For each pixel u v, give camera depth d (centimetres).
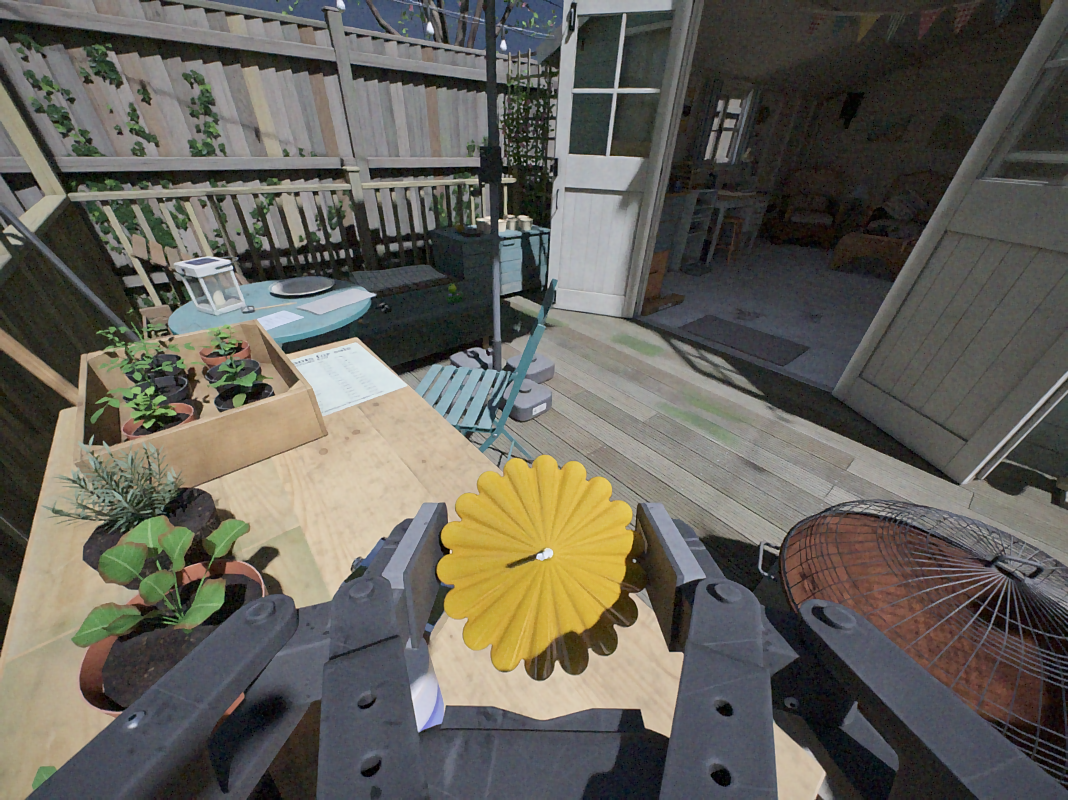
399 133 313.5
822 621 7.4
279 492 61.9
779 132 535.3
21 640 43.2
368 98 290.5
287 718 7.8
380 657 6.3
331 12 252.8
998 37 449.8
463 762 5.3
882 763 6.8
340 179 301.8
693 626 7.4
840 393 222.2
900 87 518.6
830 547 106.1
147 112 227.0
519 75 330.8
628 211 278.7
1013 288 149.8
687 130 414.8
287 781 34.4
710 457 181.0
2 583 105.2
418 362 249.3
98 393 70.5
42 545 53.0
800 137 579.7
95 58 206.7
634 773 5.2
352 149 295.8
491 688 40.6
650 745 5.5
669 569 9.4
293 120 269.2
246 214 275.8
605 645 10.3
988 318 157.6
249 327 89.1
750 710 5.4
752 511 155.2
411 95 306.3
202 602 31.8
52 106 204.7
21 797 33.1
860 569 105.3
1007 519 154.8
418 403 83.6
